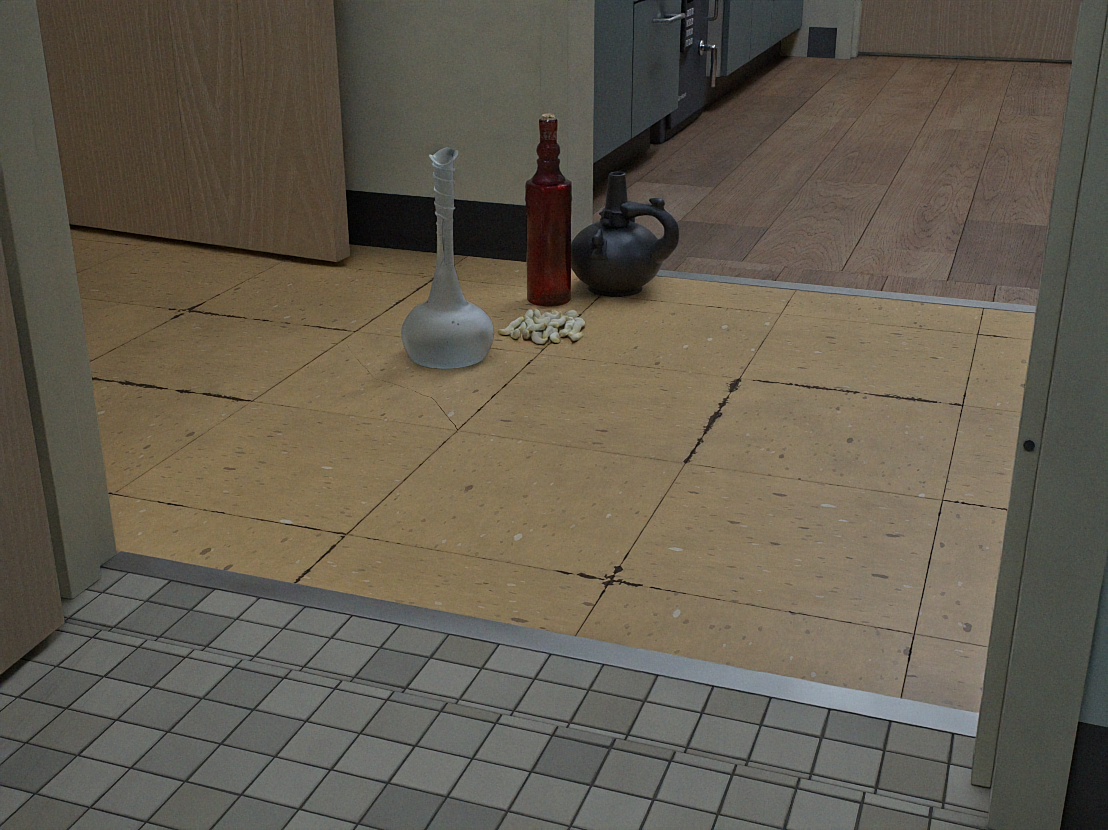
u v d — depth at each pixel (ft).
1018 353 6.620
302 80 7.620
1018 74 14.529
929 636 4.265
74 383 4.431
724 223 8.914
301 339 6.840
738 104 12.973
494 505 5.113
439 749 3.737
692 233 8.683
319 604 4.438
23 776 3.639
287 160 7.857
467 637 4.255
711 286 7.643
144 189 8.394
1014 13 15.194
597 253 7.289
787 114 12.485
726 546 4.809
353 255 8.241
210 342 6.801
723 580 4.587
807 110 12.675
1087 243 2.841
